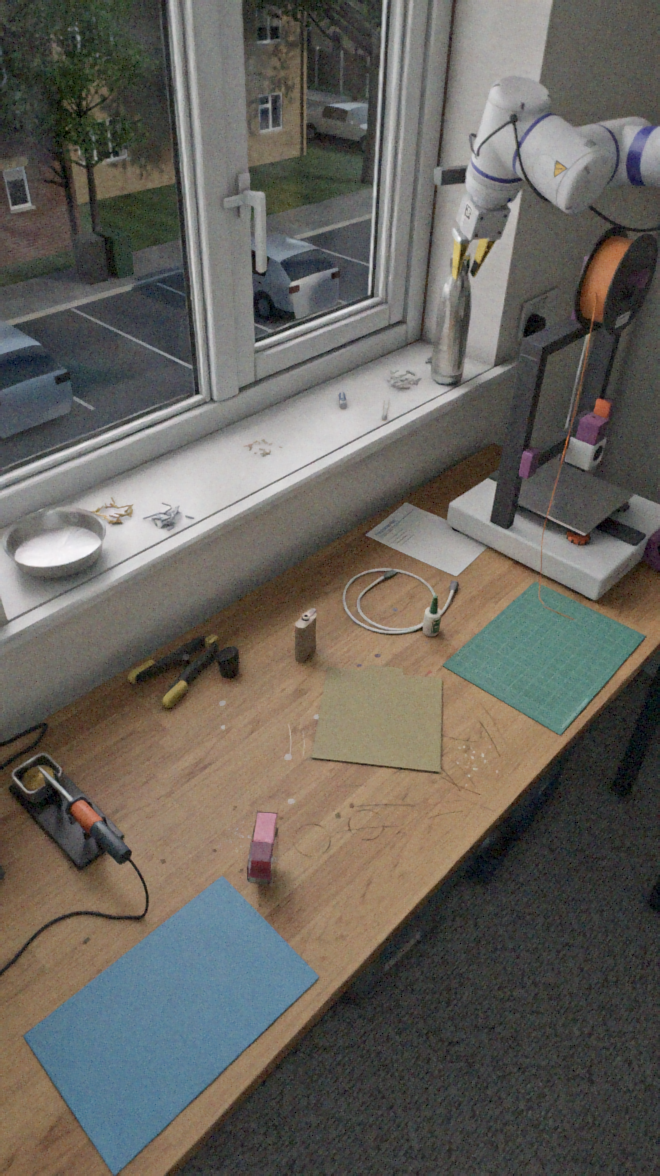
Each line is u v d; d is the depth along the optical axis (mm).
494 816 1130
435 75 1554
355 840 1096
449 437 1808
